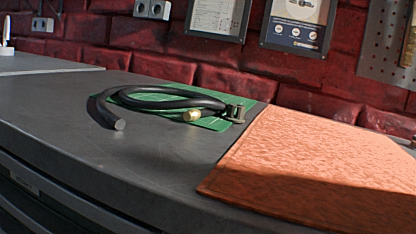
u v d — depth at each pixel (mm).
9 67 710
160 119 454
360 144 530
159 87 667
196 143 371
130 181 238
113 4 1018
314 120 705
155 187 236
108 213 259
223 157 328
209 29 895
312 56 794
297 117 698
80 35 1110
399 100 742
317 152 418
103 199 255
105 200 254
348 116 812
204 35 898
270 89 879
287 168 328
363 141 565
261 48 864
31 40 1240
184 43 953
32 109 373
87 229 334
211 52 924
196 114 456
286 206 235
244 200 235
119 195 245
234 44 893
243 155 347
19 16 1243
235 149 364
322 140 503
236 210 223
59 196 283
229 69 923
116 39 1045
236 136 438
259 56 872
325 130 602
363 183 317
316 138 509
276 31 823
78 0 1080
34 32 1215
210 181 260
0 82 502
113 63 1073
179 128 424
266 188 265
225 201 232
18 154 298
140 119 432
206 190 241
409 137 750
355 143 531
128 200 243
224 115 535
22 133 286
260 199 241
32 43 1236
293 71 844
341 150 456
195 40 936
